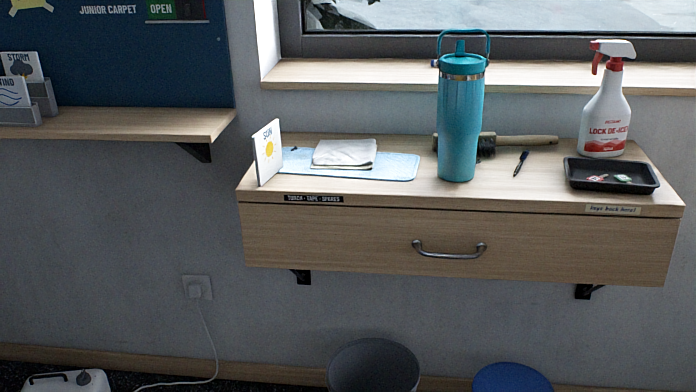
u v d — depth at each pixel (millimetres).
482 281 1606
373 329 1729
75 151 1585
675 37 1458
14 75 1412
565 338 1657
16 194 1675
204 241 1664
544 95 1356
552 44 1495
